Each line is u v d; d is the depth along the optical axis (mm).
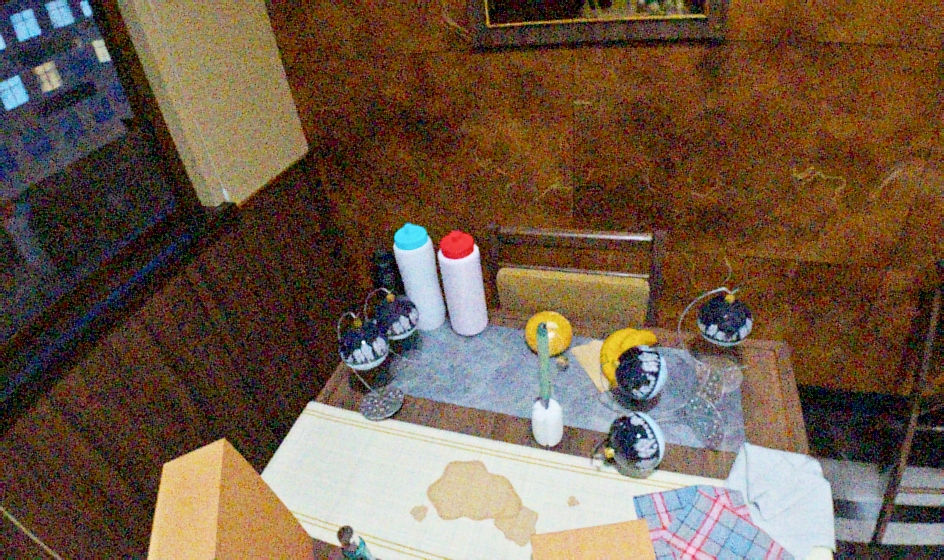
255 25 1391
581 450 817
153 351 1153
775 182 1245
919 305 1284
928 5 888
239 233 1398
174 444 1224
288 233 1601
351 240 1875
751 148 1217
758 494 686
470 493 781
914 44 947
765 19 1041
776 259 1366
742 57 1104
